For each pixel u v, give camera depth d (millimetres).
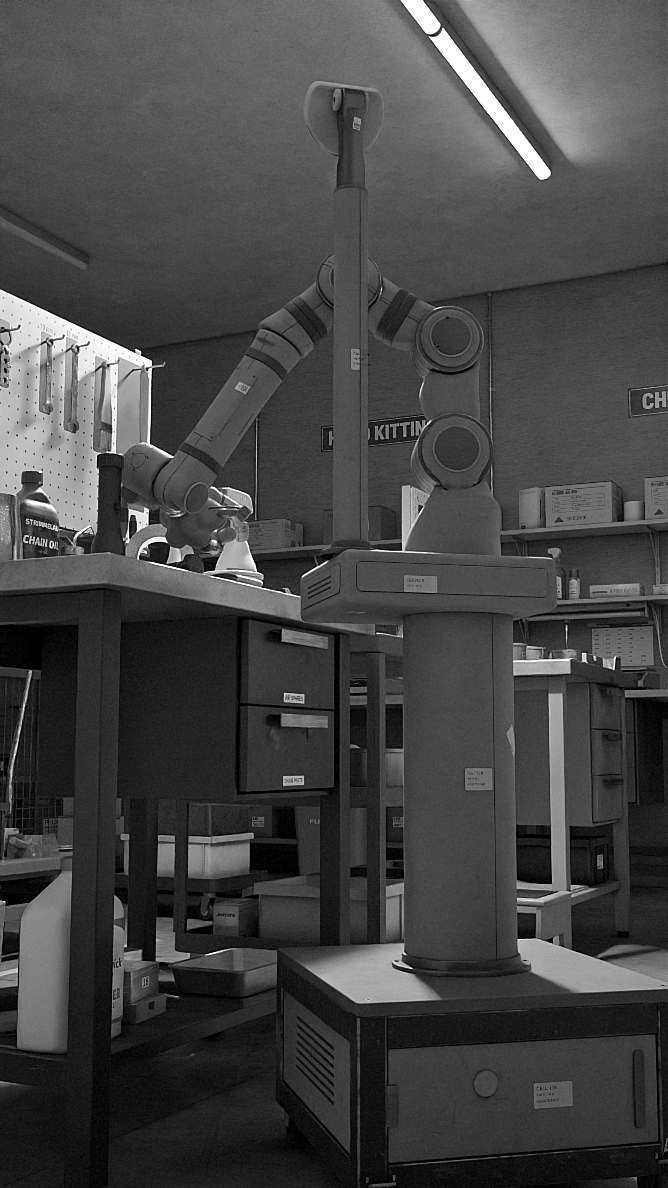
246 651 2264
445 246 6297
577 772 4251
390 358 7140
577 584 6351
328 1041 1813
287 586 7262
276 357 2050
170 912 5153
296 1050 1997
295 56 4587
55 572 1879
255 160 5390
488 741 1926
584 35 4451
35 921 1902
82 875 1846
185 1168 1962
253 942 2774
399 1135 1660
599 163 5413
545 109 4961
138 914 2709
